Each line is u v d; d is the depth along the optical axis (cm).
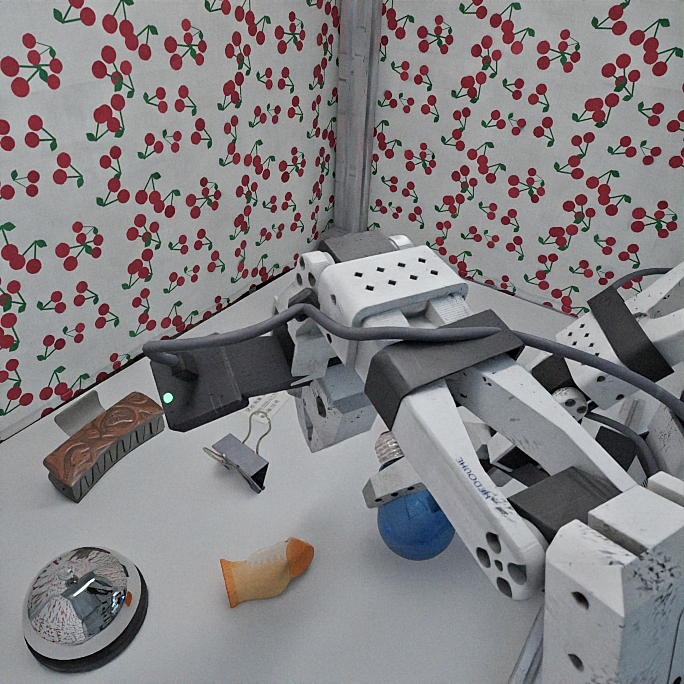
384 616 37.3
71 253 48.4
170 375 23.6
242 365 24.0
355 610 37.6
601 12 52.3
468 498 15.0
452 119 67.9
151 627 36.0
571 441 16.6
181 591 38.3
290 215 73.3
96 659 33.0
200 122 54.7
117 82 45.8
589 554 11.8
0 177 40.6
